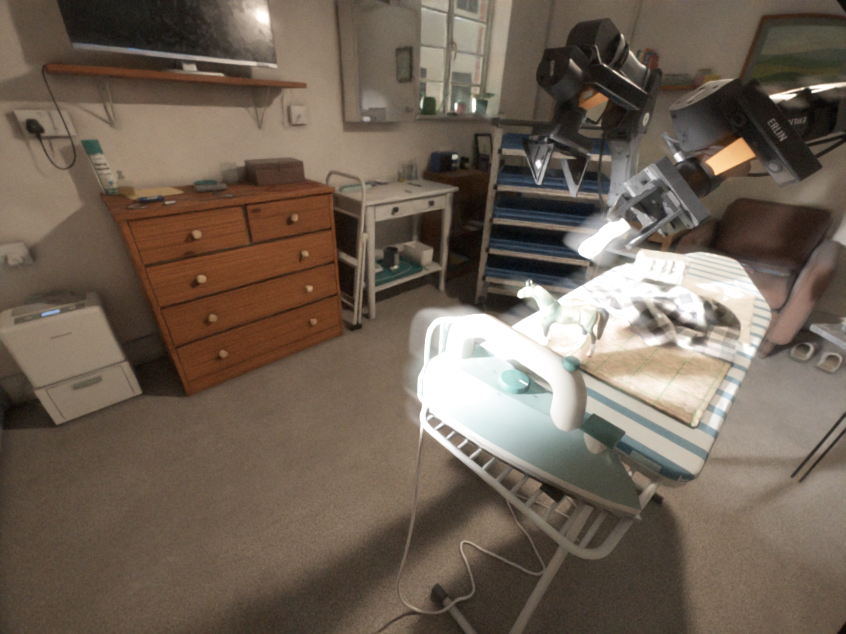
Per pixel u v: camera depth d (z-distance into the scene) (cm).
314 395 171.4
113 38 127.0
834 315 229.0
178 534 114.3
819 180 215.7
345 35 188.2
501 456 42.2
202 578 104.0
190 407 161.9
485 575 106.9
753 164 234.3
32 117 129.9
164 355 193.5
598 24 60.4
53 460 136.3
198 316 156.5
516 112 312.4
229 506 122.7
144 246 133.5
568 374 36.2
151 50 134.5
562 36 292.5
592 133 299.0
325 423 156.6
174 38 137.4
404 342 212.4
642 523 121.9
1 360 152.2
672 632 96.5
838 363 204.8
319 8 180.4
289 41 177.3
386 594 101.9
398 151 246.2
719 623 98.5
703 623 98.4
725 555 113.9
